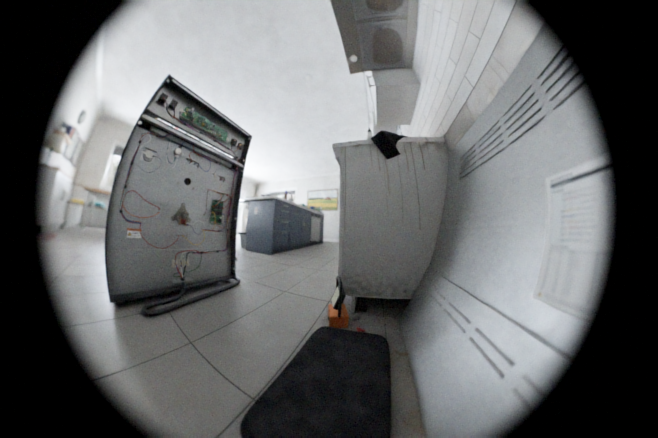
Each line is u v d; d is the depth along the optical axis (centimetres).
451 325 20.4
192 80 121.4
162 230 45.5
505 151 17.4
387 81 70.0
